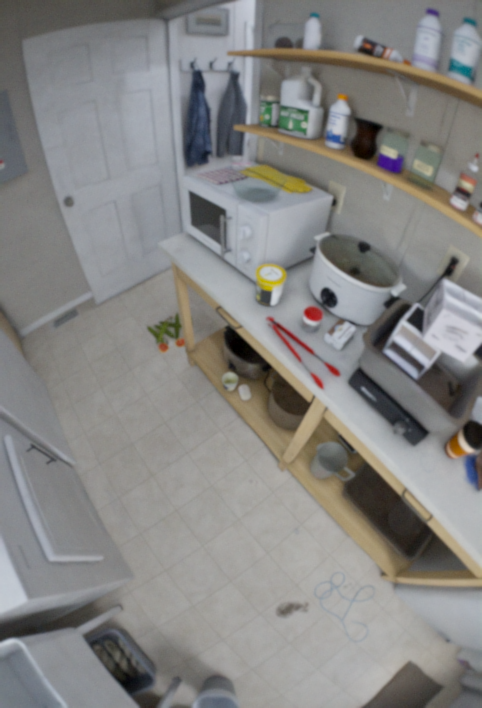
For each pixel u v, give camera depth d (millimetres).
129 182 1692
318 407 875
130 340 2003
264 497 1401
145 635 940
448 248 750
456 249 724
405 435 647
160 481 1439
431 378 679
